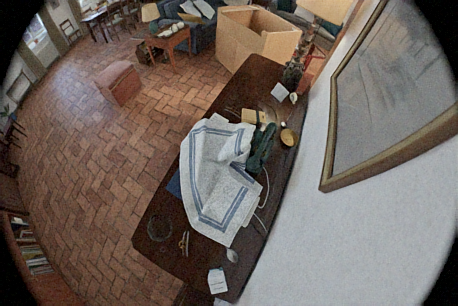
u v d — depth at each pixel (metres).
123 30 2.485
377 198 0.191
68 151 1.390
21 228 0.644
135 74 1.616
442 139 0.075
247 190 0.639
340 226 0.259
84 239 1.069
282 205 0.668
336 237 0.254
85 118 1.594
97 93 1.772
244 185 0.663
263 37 1.163
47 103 1.646
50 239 0.935
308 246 0.333
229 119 0.821
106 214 1.220
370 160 0.224
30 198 1.020
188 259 0.556
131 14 2.213
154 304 0.965
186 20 1.759
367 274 0.135
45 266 0.646
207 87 1.914
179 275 0.524
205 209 0.619
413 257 0.077
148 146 1.539
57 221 1.050
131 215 1.262
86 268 0.952
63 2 1.285
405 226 0.112
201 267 0.549
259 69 1.016
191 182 0.650
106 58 2.124
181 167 0.677
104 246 1.096
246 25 1.753
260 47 1.272
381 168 0.193
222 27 1.502
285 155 0.774
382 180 0.193
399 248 0.106
